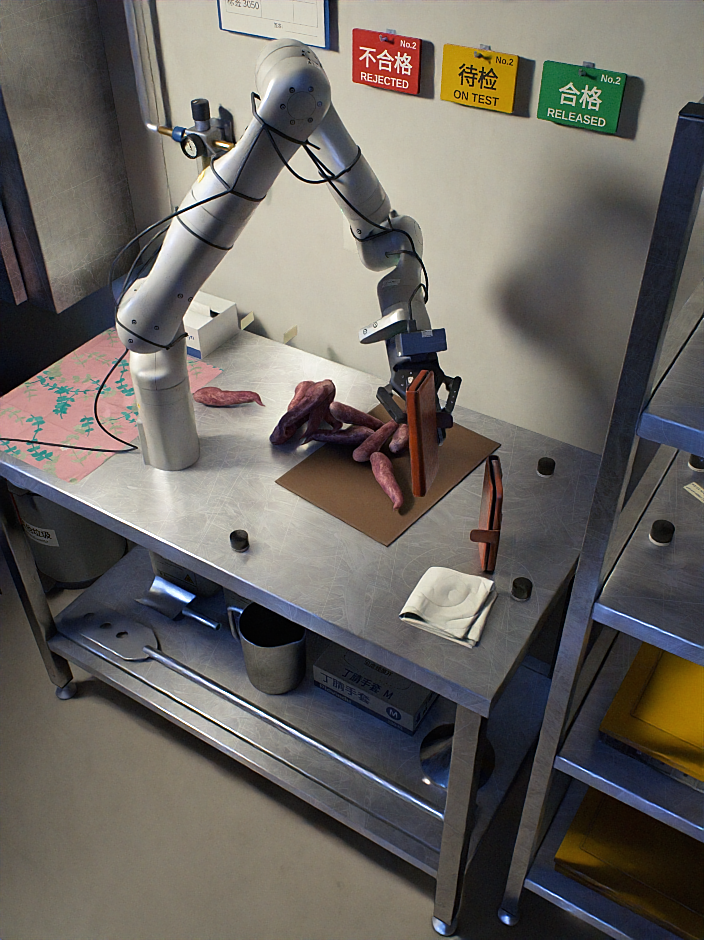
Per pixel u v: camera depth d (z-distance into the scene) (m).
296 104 1.155
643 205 1.332
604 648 1.524
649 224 1.343
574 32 1.247
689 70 1.197
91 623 2.038
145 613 2.077
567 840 1.652
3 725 2.106
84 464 1.579
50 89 1.646
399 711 1.799
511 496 1.513
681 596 1.146
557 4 1.239
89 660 1.977
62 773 2.011
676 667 1.427
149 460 1.571
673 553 1.203
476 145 1.421
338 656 1.895
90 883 1.824
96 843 1.888
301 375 1.786
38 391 1.747
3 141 1.633
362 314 1.748
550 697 1.293
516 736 1.827
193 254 1.290
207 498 1.512
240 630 1.864
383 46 1.392
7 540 1.807
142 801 1.960
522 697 1.899
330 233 1.678
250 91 1.595
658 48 1.202
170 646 2.004
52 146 1.693
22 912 1.781
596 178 1.347
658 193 1.310
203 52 1.602
